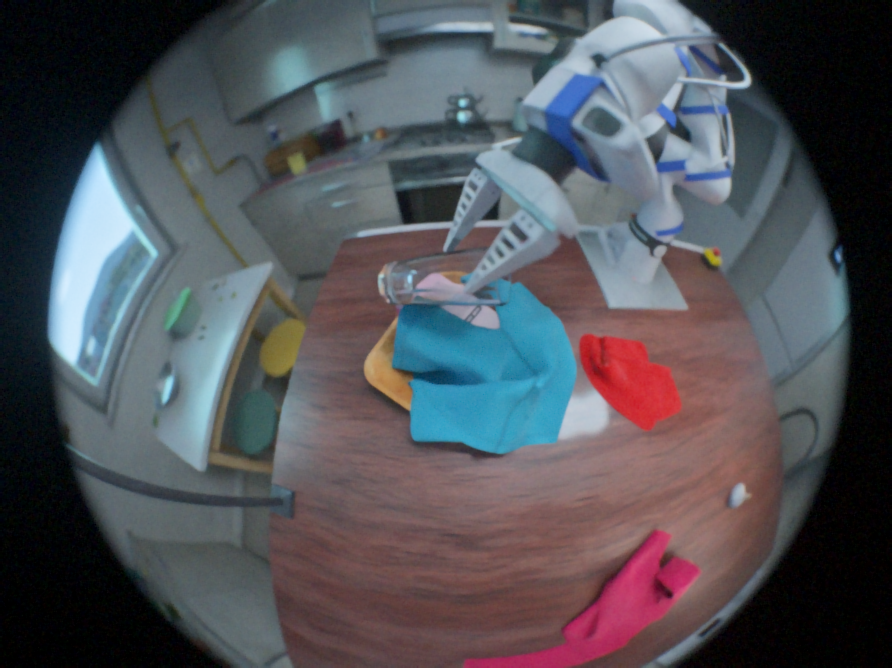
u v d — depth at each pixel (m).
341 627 0.181
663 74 0.052
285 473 0.353
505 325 0.336
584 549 0.253
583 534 0.269
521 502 0.316
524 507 0.311
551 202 0.136
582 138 0.114
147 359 0.500
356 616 0.202
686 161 0.232
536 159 0.145
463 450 0.371
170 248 0.624
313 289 1.783
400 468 0.360
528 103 0.119
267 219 1.224
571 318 0.485
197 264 0.816
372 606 0.220
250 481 1.008
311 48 0.490
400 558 0.277
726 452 0.260
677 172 0.265
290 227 1.315
